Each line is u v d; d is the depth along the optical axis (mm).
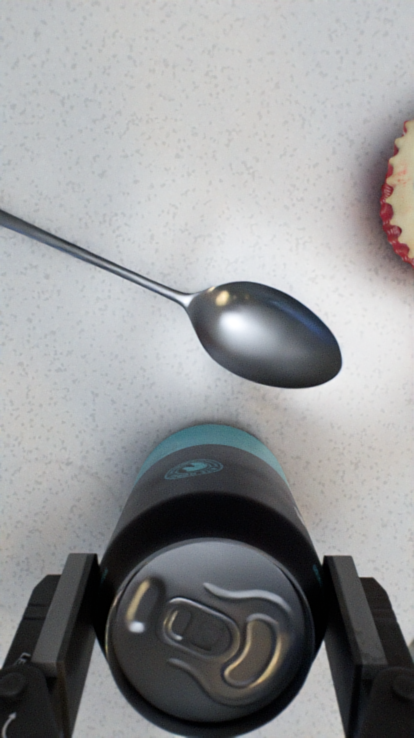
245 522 140
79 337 231
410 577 242
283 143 223
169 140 223
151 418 235
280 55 220
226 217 226
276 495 161
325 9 218
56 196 225
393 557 241
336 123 223
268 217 226
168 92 221
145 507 149
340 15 219
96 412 234
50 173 225
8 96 222
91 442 236
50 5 218
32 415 234
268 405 234
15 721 109
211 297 224
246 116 222
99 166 224
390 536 240
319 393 234
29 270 228
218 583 136
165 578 136
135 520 146
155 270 228
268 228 227
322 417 235
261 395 234
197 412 234
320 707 248
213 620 136
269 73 221
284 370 226
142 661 138
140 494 167
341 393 234
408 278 229
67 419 235
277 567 136
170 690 139
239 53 220
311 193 225
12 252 228
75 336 231
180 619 137
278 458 236
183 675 138
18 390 233
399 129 223
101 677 246
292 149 224
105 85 221
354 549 240
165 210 226
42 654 125
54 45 220
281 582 136
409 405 234
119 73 221
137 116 222
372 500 238
